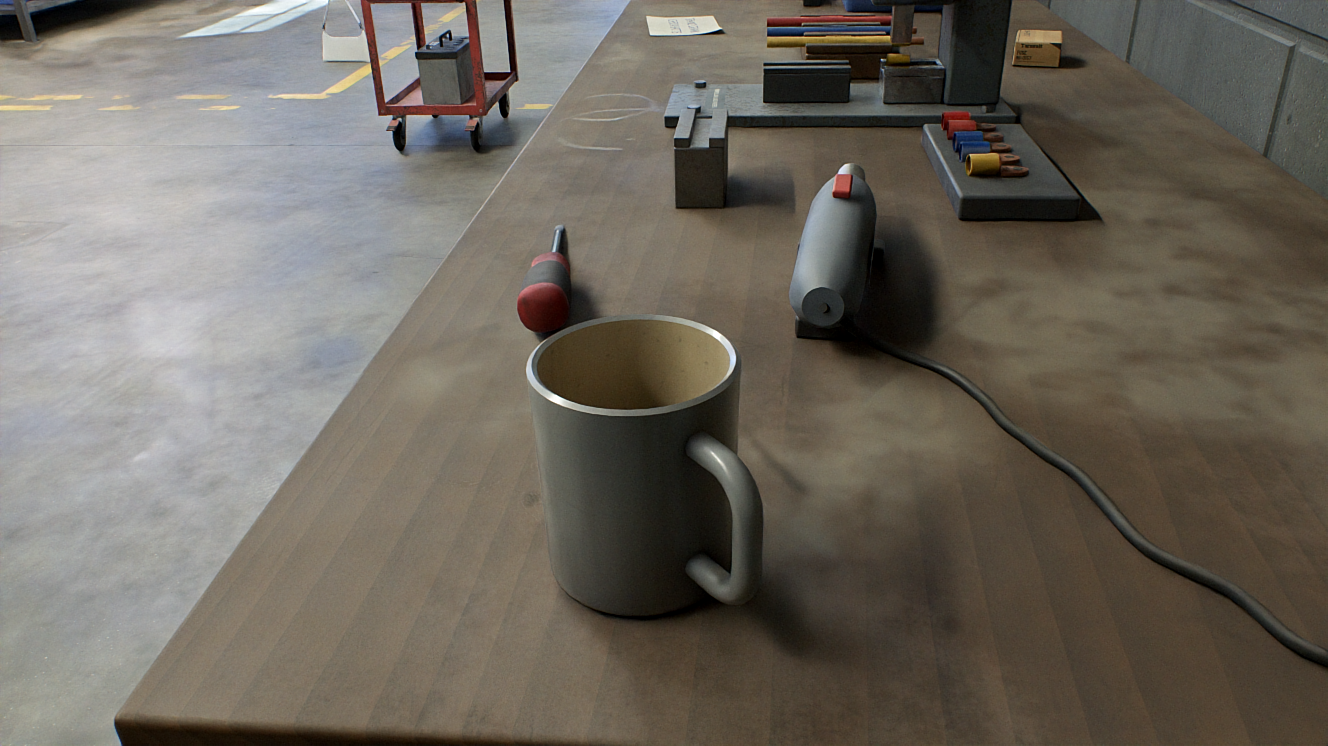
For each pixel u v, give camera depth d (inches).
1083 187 33.50
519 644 15.53
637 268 28.38
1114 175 34.51
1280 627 15.12
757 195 33.57
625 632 15.70
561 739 13.93
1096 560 16.93
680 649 15.35
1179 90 43.86
